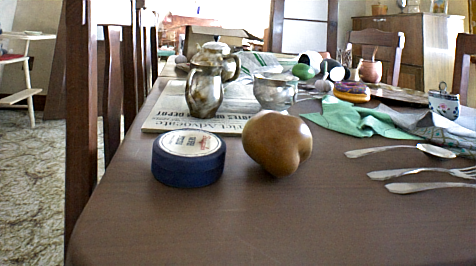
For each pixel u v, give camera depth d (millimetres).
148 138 394
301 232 231
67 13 362
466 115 705
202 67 486
